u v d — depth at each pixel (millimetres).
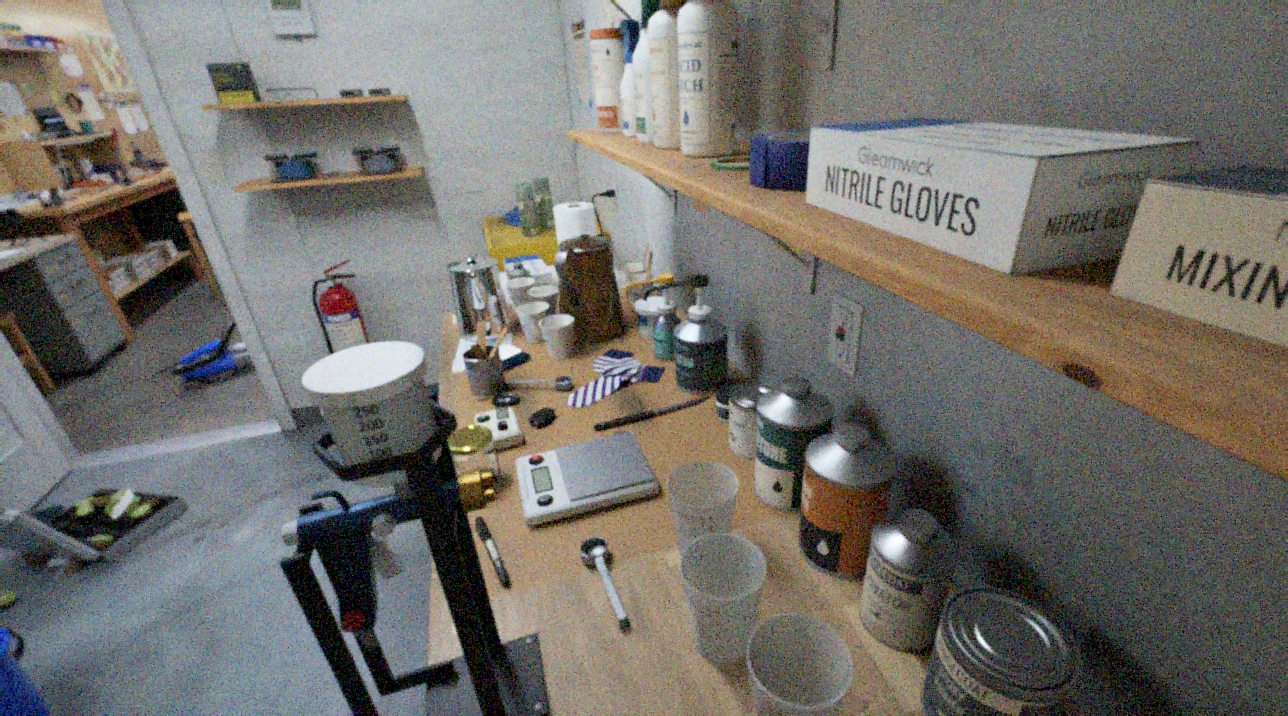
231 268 2385
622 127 1266
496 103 2460
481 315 1369
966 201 357
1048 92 488
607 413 1079
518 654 629
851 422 869
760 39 916
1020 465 586
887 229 434
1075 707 558
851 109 736
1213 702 452
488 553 760
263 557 2002
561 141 2610
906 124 488
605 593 704
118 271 4004
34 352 3238
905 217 413
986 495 638
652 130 1043
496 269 1379
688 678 601
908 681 588
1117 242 351
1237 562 418
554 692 593
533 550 772
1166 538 463
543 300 1446
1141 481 473
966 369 632
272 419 2841
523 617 677
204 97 2135
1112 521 504
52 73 4525
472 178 2554
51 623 1784
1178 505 450
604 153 1036
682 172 732
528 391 1167
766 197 568
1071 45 463
